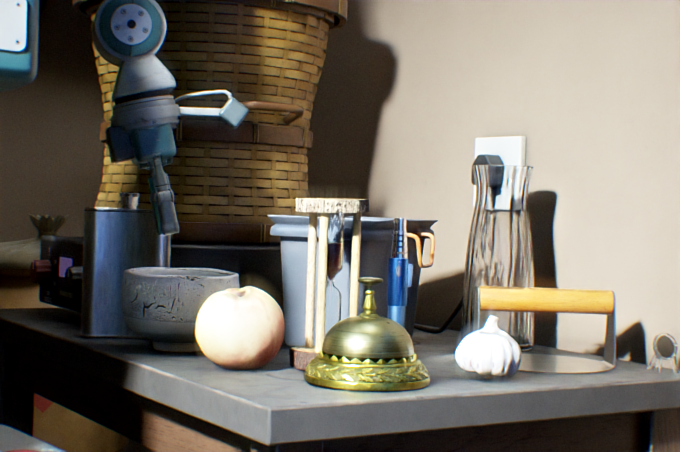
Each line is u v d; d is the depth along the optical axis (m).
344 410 0.939
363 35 1.722
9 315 1.507
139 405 1.187
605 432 1.133
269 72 1.420
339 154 1.771
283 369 1.108
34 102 2.402
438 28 1.570
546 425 1.093
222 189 1.407
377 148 1.686
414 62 1.614
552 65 1.383
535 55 1.408
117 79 1.192
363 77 1.720
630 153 1.277
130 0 1.180
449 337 1.427
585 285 1.331
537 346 1.364
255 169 1.427
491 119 1.474
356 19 1.738
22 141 2.391
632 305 1.271
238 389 0.983
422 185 1.594
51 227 2.176
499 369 1.066
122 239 1.299
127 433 1.212
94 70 2.466
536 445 1.087
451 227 1.539
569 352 1.317
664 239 1.235
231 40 1.390
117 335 1.301
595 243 1.319
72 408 1.349
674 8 1.229
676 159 1.223
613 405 1.096
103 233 1.295
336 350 1.016
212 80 1.398
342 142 1.764
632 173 1.274
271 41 1.413
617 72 1.295
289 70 1.442
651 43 1.255
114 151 1.194
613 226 1.296
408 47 1.627
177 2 1.385
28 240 2.180
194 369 1.089
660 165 1.241
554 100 1.379
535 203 1.403
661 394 1.129
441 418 0.990
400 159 1.638
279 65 1.427
